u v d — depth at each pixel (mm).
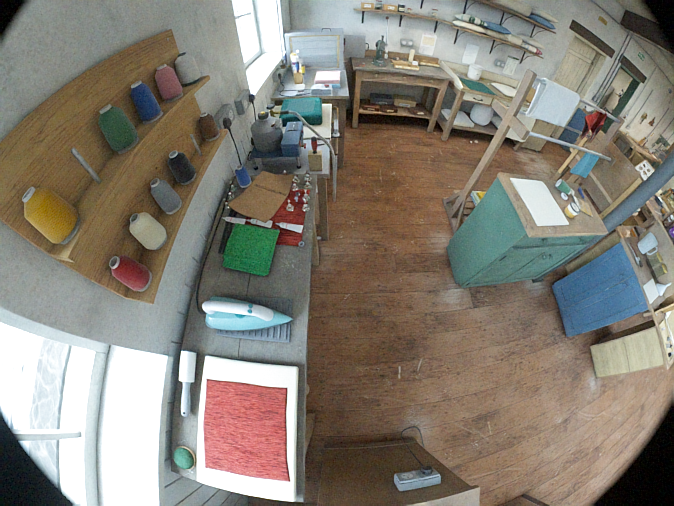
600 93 2060
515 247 1018
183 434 441
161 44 440
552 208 945
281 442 444
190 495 381
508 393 1103
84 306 297
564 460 638
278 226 900
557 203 976
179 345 627
